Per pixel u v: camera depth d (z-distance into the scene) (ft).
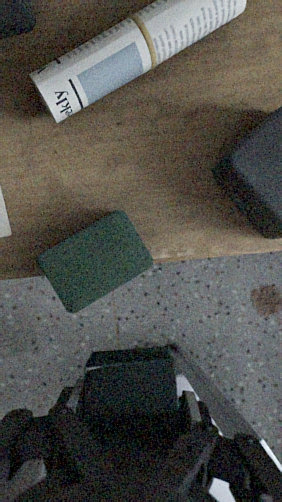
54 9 1.473
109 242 1.340
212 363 4.083
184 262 4.110
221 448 0.690
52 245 1.437
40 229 1.437
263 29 1.516
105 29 1.481
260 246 1.483
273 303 4.122
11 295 3.991
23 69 1.457
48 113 1.456
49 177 1.446
